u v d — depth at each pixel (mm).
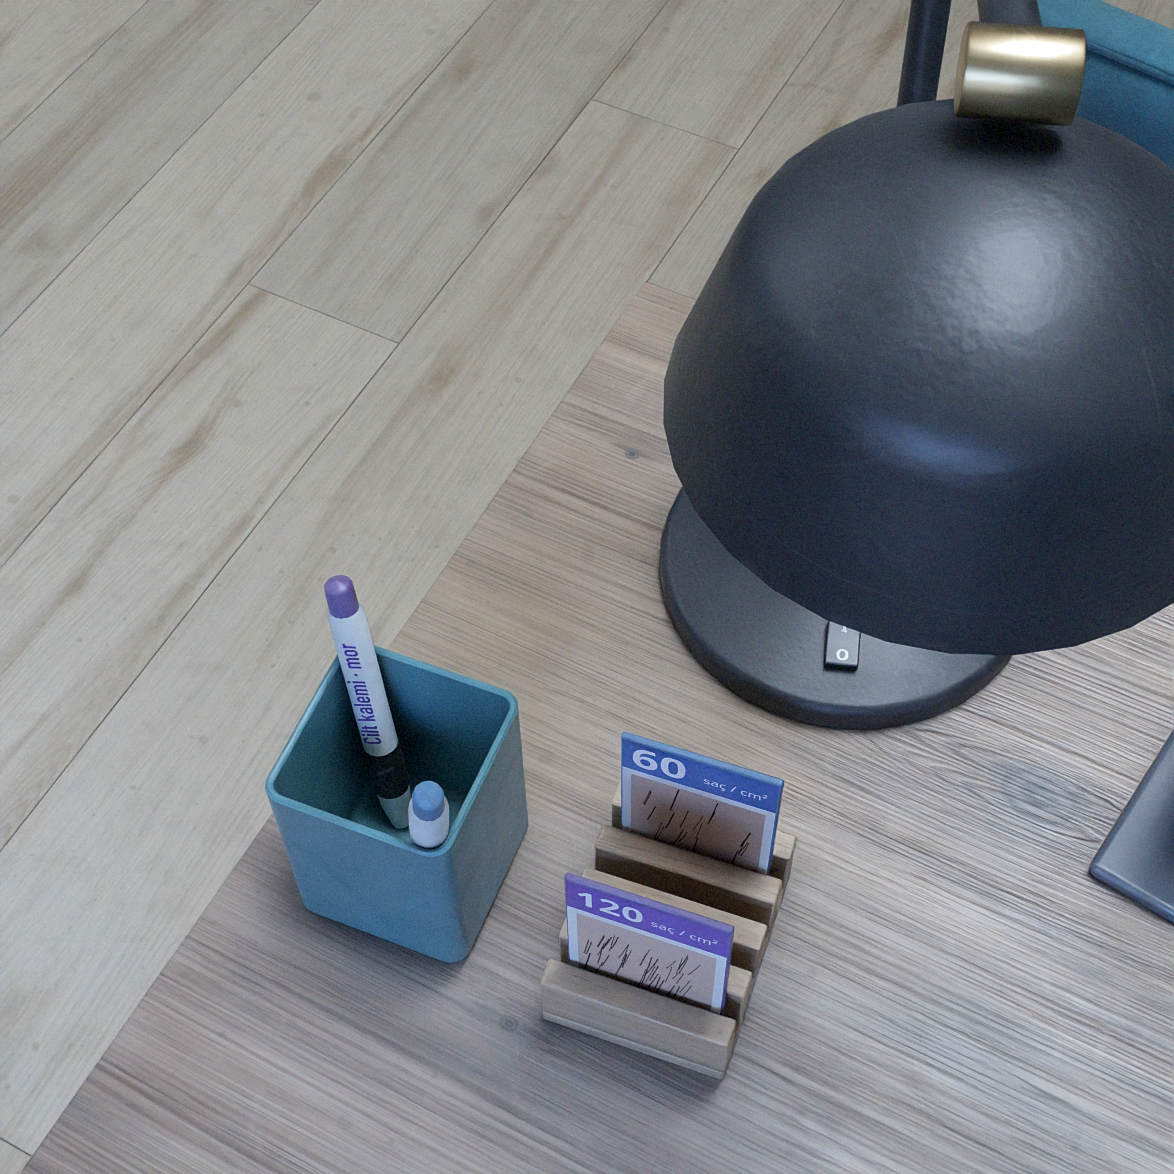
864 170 354
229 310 1922
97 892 1536
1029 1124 660
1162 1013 684
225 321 1913
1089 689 766
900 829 729
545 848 727
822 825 731
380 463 1799
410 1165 655
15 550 1745
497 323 1905
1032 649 357
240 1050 681
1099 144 359
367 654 657
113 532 1755
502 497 830
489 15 2196
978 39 337
